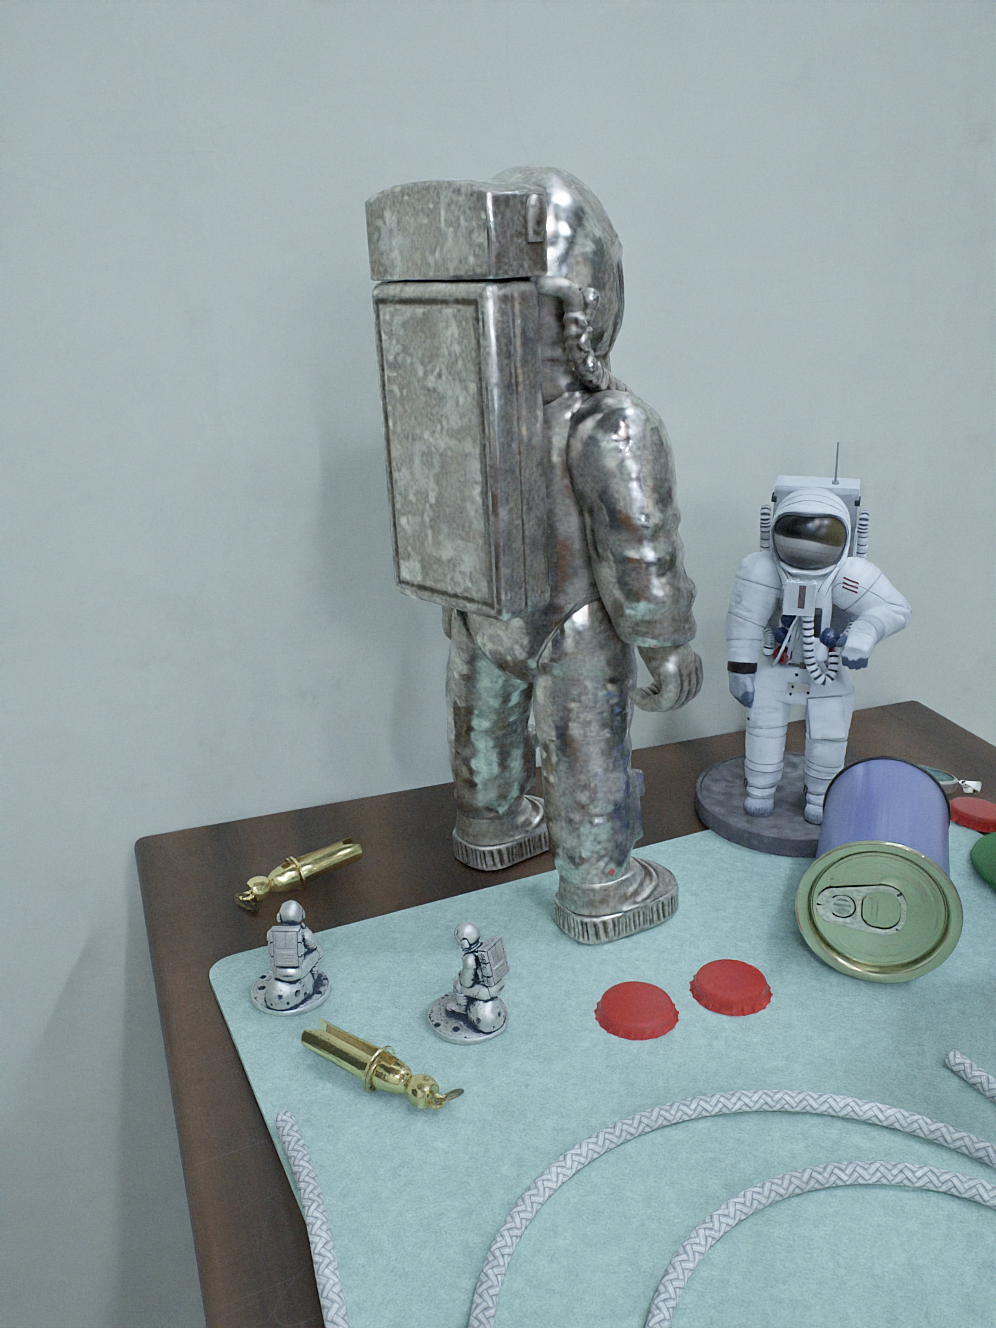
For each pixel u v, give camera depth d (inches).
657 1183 15.28
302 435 22.96
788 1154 15.68
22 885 24.17
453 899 21.38
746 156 23.94
